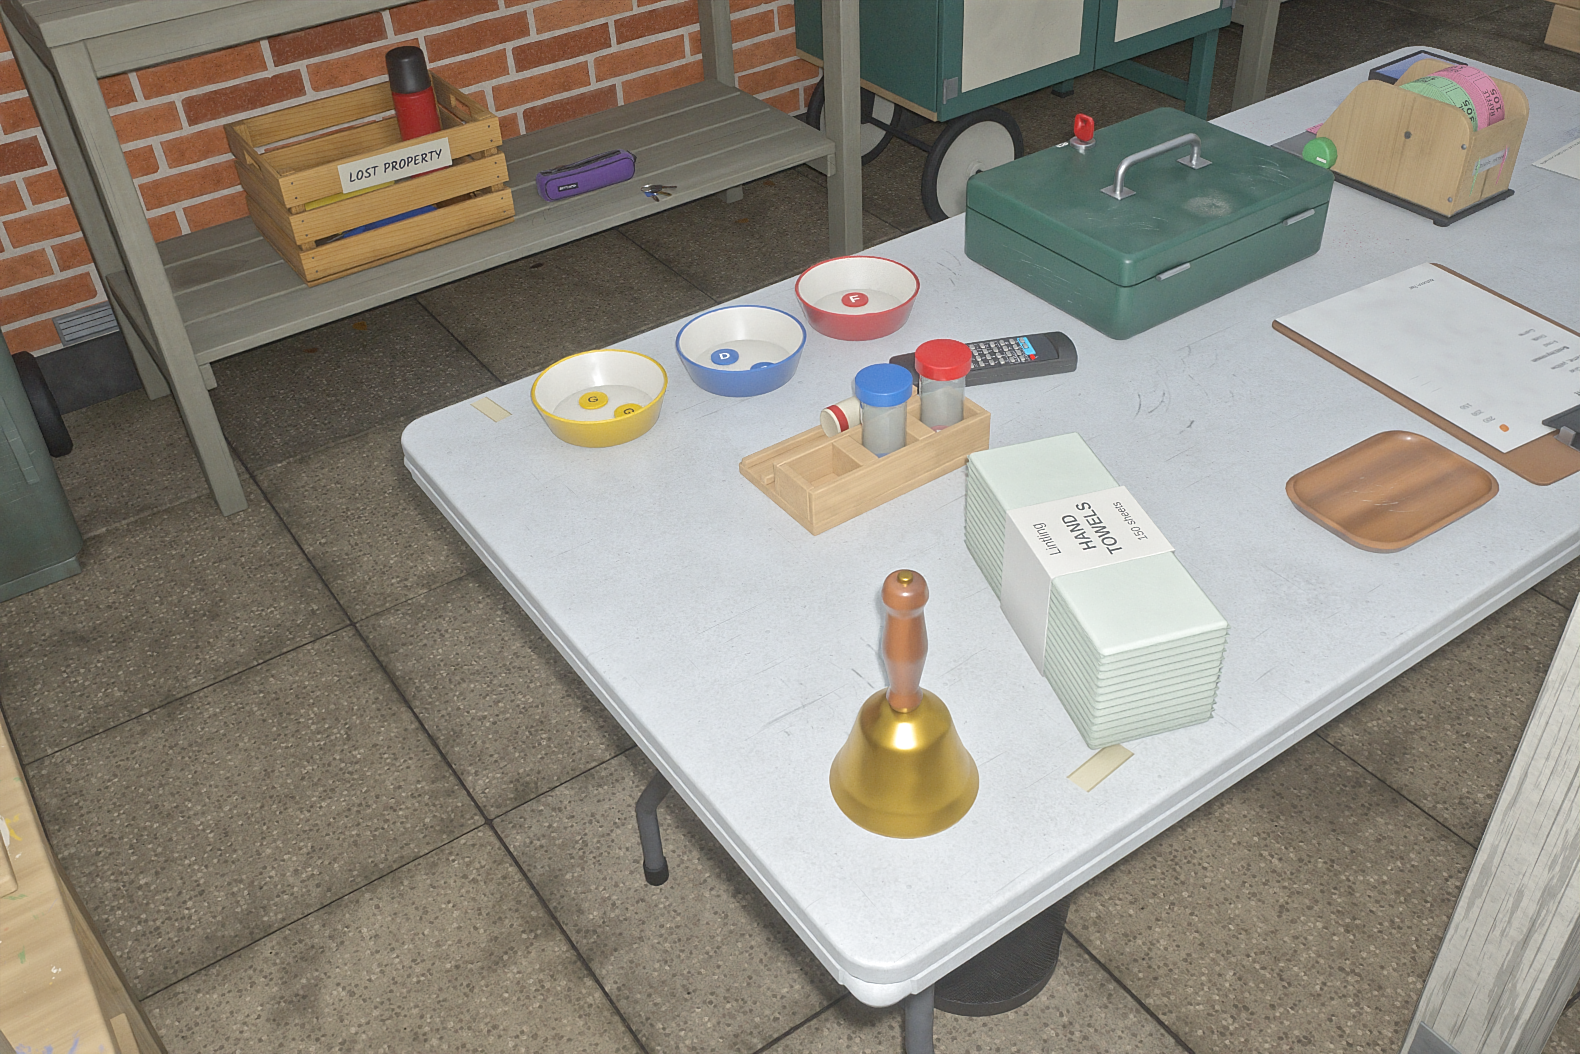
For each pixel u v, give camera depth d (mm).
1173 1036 1629
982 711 1017
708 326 1410
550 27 2958
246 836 1919
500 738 2039
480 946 1763
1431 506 1167
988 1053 1618
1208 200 1419
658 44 3122
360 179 2439
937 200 3084
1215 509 1185
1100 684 941
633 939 1761
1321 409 1291
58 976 854
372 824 1925
